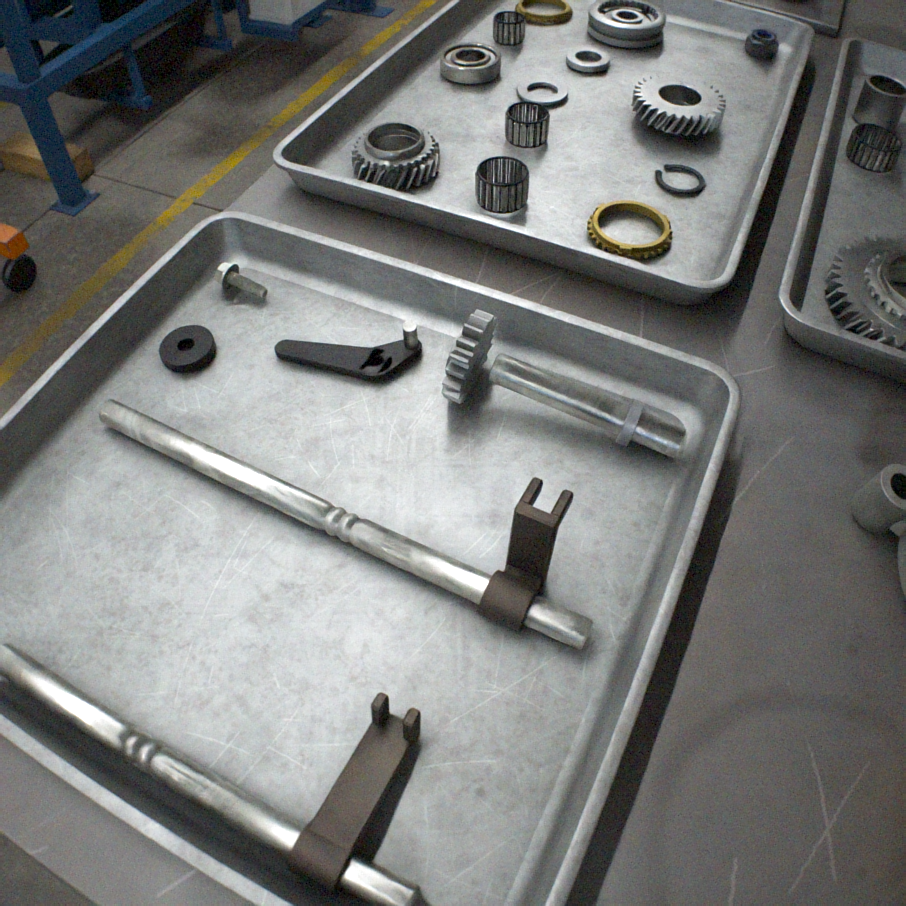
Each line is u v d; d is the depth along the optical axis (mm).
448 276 423
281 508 353
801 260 463
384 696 288
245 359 422
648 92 561
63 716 289
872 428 401
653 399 406
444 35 647
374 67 573
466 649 323
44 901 902
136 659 317
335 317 442
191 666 316
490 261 477
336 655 321
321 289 456
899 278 464
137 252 1702
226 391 408
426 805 284
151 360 422
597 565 348
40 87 1568
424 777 291
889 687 314
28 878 919
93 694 306
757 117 590
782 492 375
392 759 285
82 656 316
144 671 314
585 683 315
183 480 373
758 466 385
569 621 315
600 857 275
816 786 289
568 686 314
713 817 283
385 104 588
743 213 476
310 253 450
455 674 317
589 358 412
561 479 376
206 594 336
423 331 436
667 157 548
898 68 638
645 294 460
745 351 433
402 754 287
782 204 521
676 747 300
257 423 395
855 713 307
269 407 402
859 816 281
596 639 327
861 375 424
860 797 286
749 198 483
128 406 401
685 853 275
